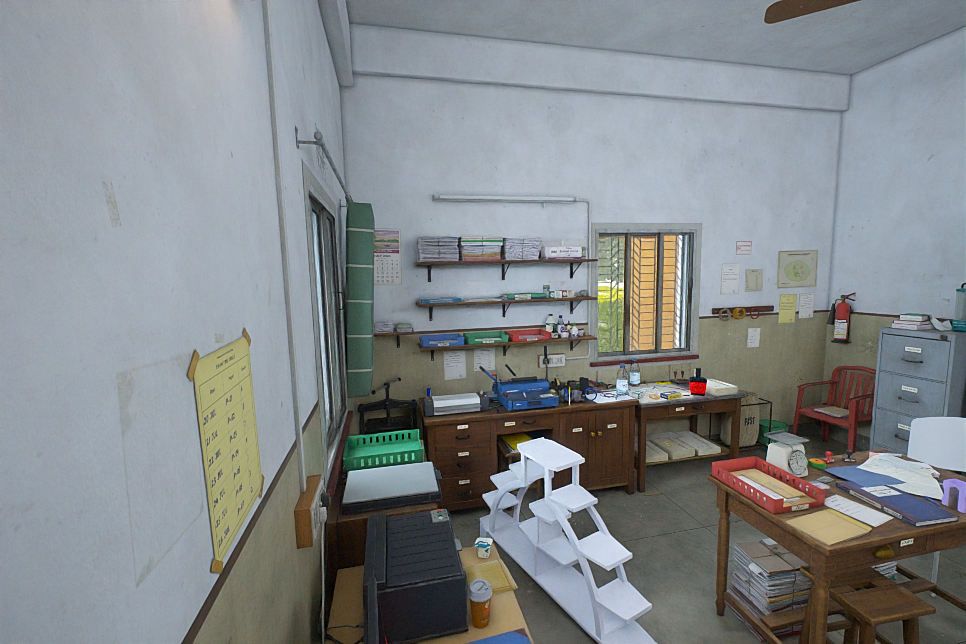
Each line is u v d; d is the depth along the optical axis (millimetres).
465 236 3231
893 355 3326
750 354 4256
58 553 354
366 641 910
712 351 4149
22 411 326
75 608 369
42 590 336
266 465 931
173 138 585
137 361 477
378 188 3288
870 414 3943
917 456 2621
